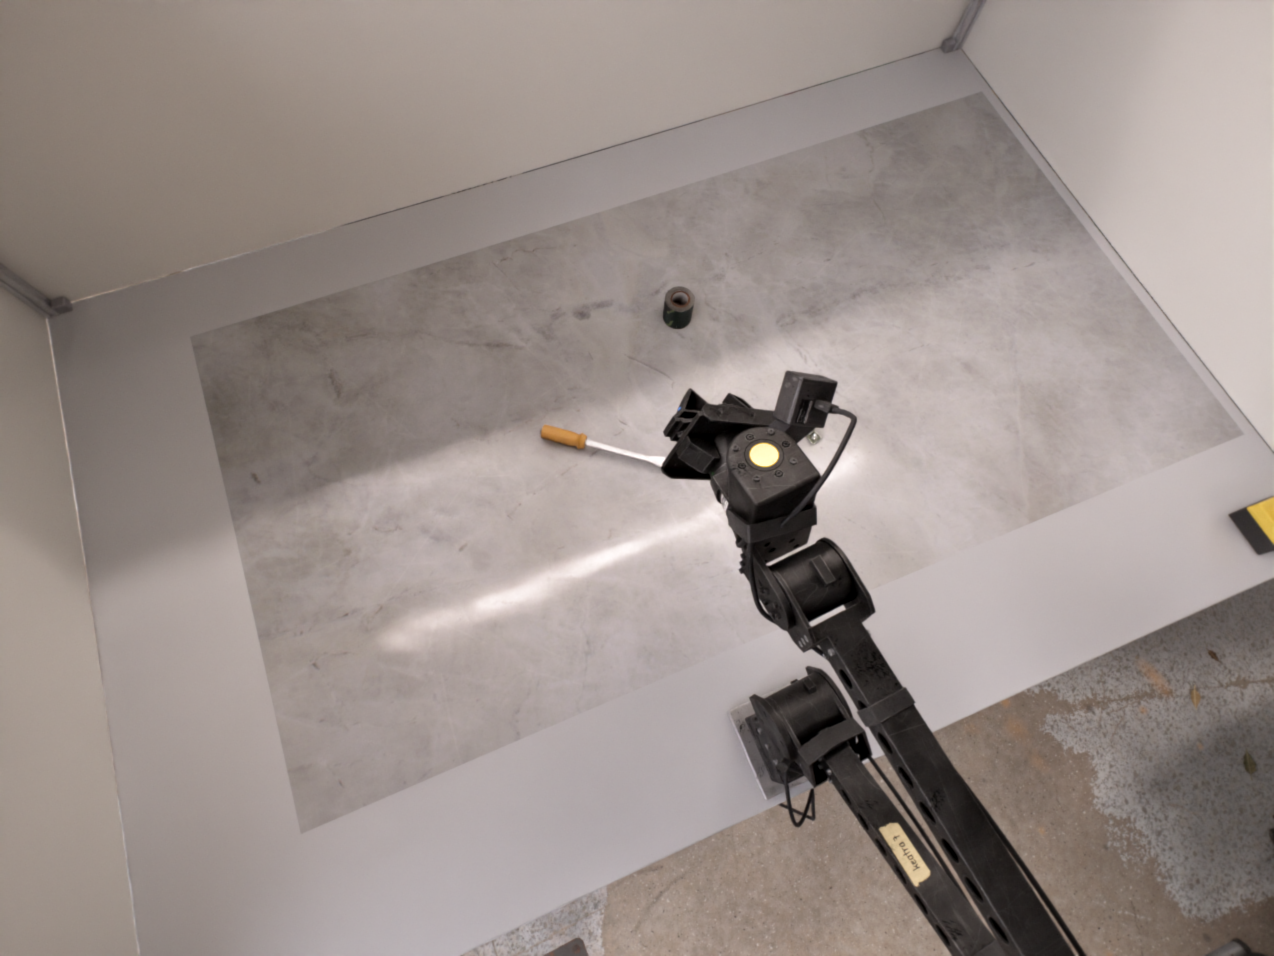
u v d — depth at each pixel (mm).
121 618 960
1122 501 1057
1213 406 1116
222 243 1136
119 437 1051
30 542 899
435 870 865
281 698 928
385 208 1197
